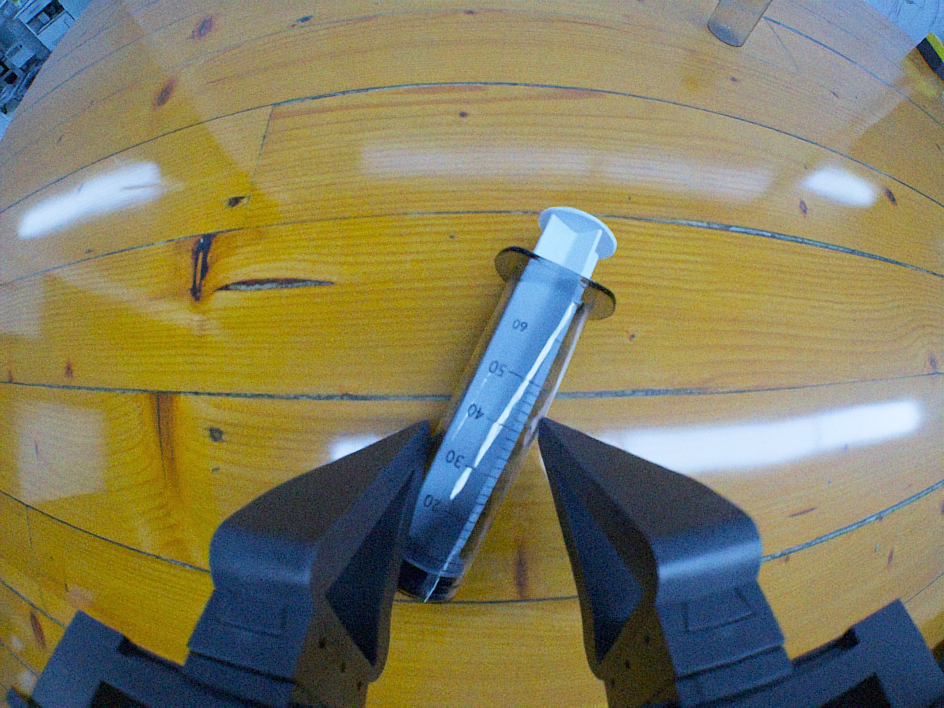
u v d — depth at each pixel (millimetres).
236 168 161
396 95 167
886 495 135
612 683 58
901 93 197
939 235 165
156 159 165
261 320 149
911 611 119
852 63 196
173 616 126
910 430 141
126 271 153
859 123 179
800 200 162
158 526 133
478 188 158
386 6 182
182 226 157
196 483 137
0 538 123
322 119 165
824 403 144
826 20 209
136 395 143
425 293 151
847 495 136
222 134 166
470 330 148
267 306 150
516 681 126
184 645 123
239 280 152
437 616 131
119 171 164
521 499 138
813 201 162
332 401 144
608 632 70
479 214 156
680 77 174
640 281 152
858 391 145
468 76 170
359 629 73
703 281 153
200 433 141
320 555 51
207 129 167
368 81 169
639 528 53
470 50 173
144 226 157
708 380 146
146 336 148
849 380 146
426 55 173
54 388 143
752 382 146
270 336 148
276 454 140
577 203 157
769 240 157
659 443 142
